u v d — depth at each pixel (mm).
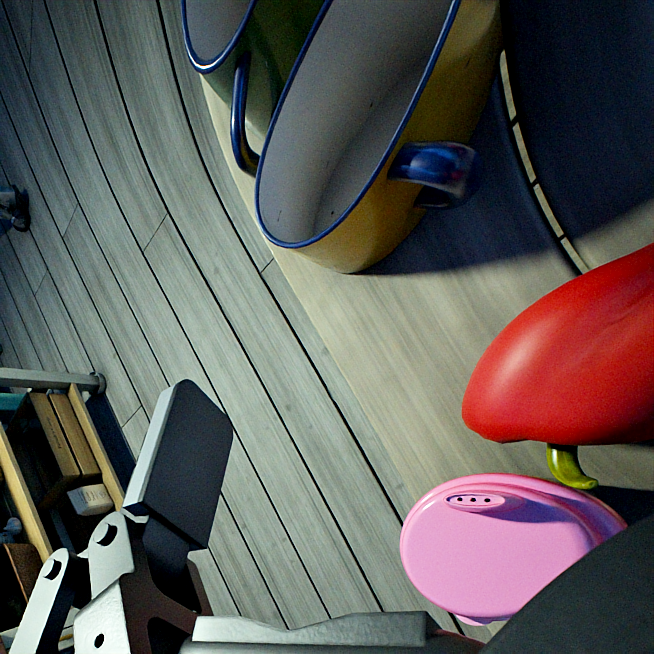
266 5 300
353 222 273
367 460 1123
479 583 223
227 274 1289
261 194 303
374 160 324
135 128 1437
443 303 306
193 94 1287
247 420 1336
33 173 1845
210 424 112
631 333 213
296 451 1243
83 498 1544
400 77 317
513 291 287
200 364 1423
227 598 1520
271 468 1308
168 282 1447
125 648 65
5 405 1872
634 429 221
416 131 257
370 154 325
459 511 224
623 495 274
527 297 284
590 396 219
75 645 75
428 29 301
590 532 199
